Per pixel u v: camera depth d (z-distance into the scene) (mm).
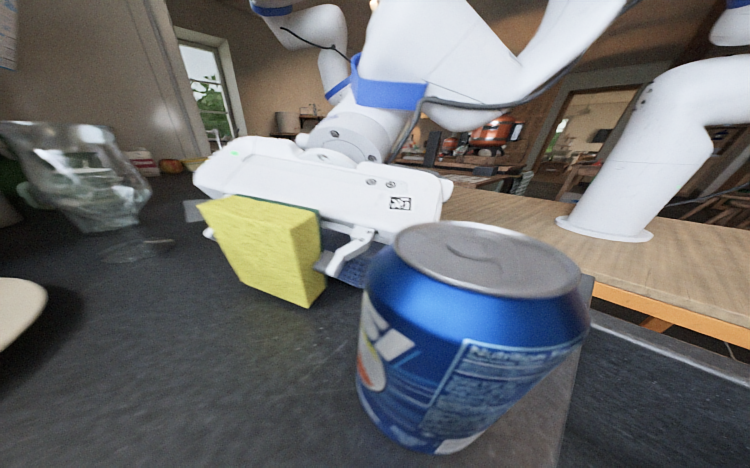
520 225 434
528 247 72
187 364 135
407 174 172
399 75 178
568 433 270
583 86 4310
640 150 327
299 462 95
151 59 771
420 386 66
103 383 124
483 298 51
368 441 102
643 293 255
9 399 116
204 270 231
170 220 370
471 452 98
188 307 180
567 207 561
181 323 165
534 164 5275
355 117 187
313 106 3267
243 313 175
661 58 3519
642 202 345
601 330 213
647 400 208
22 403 114
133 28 718
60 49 651
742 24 232
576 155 7313
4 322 145
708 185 3535
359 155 205
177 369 132
